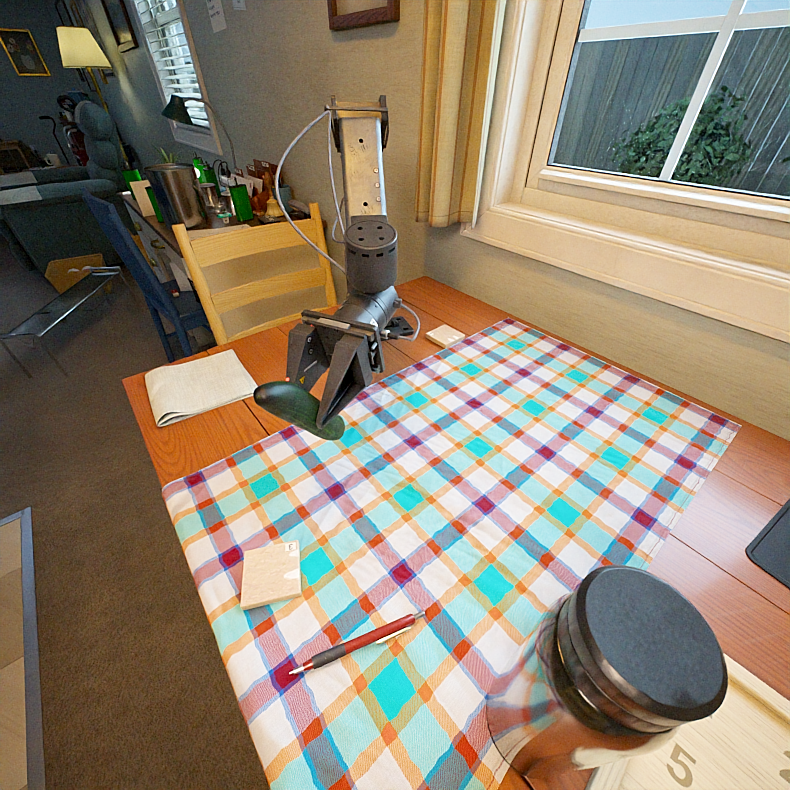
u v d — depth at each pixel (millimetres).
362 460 542
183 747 840
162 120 2804
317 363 437
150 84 2663
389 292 466
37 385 1855
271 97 1478
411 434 583
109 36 2989
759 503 488
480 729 316
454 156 782
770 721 317
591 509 480
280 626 375
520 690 230
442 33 654
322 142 1337
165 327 2303
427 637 368
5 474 1430
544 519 469
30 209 2488
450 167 789
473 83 731
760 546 441
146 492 1367
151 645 993
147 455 1504
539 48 741
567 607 187
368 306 440
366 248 388
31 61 4896
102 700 904
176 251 1252
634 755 173
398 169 1098
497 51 674
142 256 1301
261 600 384
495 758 302
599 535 452
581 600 174
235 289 1001
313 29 1133
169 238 1319
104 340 2184
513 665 251
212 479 516
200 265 928
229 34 1529
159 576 1133
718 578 414
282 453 553
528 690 217
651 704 145
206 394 652
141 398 651
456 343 790
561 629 187
